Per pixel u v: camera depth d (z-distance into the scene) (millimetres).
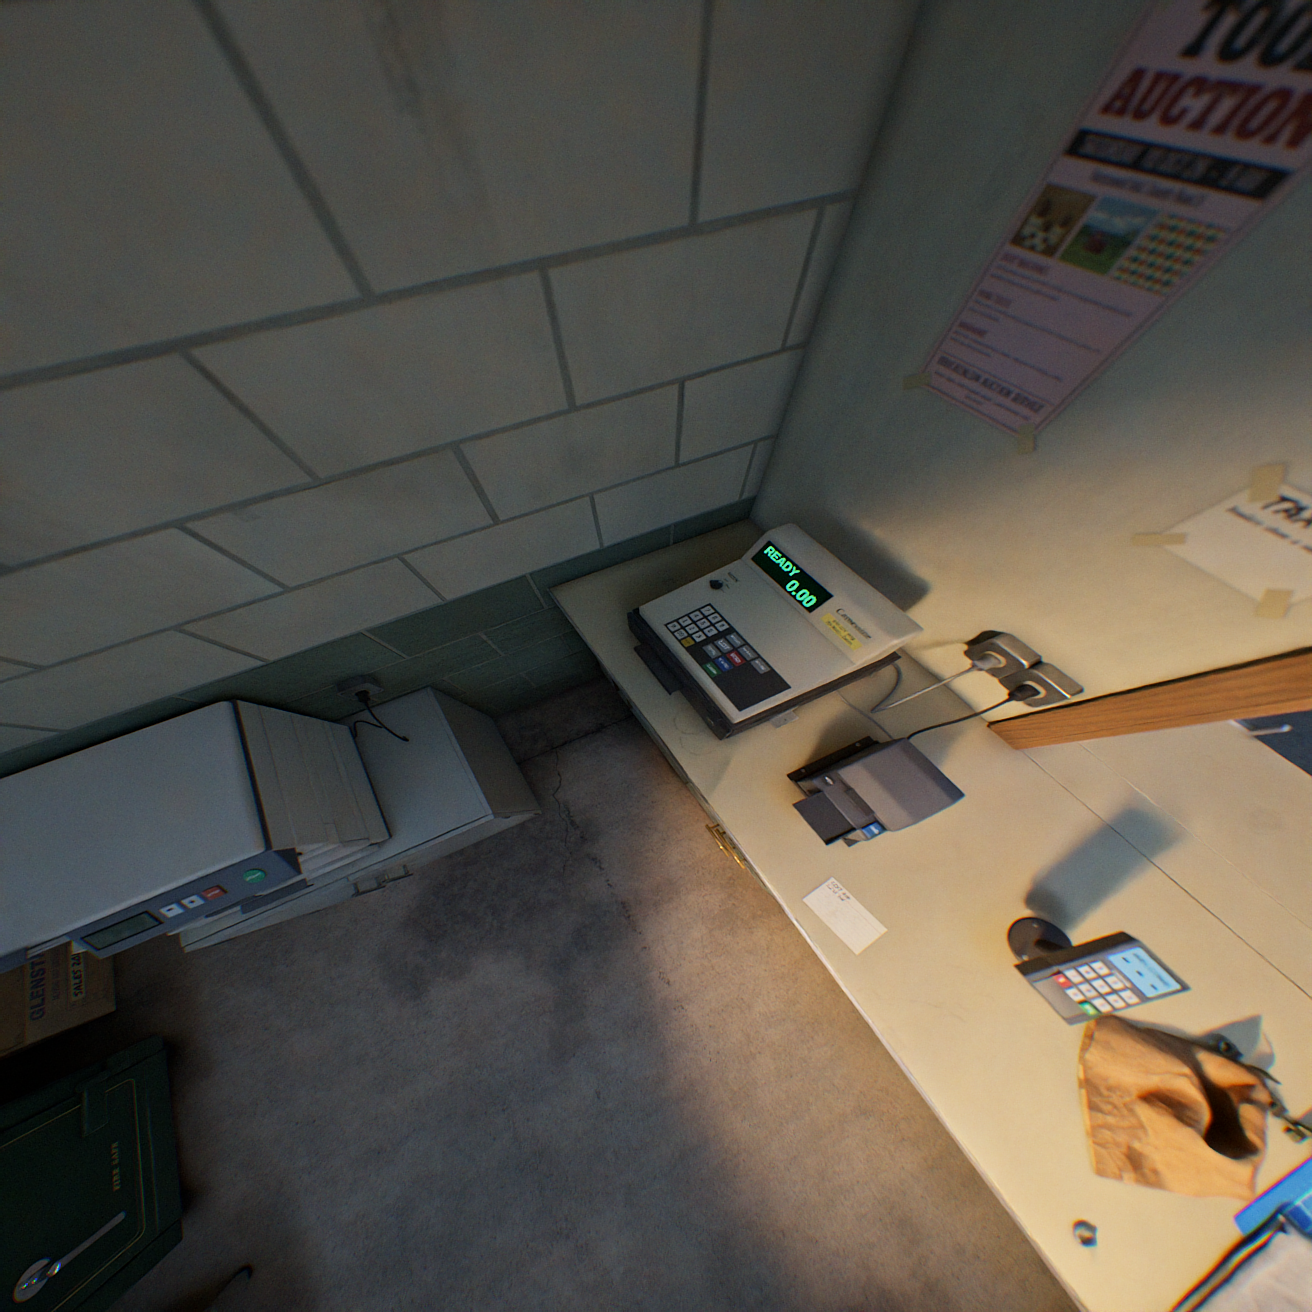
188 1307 1128
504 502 800
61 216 344
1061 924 736
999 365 548
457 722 1370
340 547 741
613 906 1535
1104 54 367
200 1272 1156
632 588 1114
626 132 431
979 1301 1090
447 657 1237
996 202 470
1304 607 452
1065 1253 564
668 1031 1364
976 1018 680
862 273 620
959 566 759
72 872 744
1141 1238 568
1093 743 882
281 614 823
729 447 921
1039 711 793
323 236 411
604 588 1117
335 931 1527
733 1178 1206
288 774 931
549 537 943
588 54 378
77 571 596
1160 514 504
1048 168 426
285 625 854
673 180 480
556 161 429
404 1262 1153
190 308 417
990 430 599
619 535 1043
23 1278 900
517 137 404
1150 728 638
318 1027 1399
